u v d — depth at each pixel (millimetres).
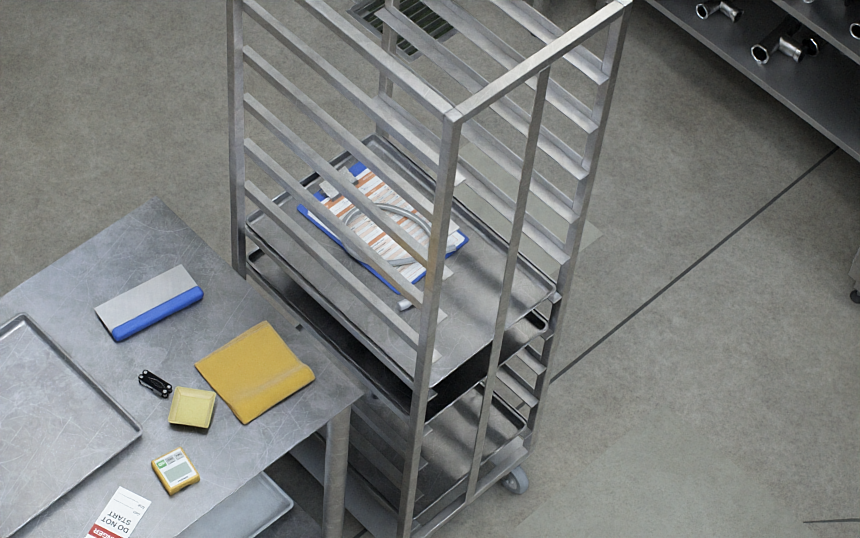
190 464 3535
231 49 3509
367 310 3881
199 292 3790
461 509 4365
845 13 4939
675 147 5335
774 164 5324
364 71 5430
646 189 5225
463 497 4368
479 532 4493
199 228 5017
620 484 4608
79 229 4983
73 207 5030
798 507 4602
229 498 4210
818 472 4672
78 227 4987
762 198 5239
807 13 4926
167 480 3508
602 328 4908
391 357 3784
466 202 5144
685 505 4583
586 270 5026
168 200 5070
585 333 4893
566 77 5477
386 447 4329
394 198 4071
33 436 3566
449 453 4332
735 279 5046
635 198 5201
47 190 5060
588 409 4743
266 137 5240
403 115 4044
